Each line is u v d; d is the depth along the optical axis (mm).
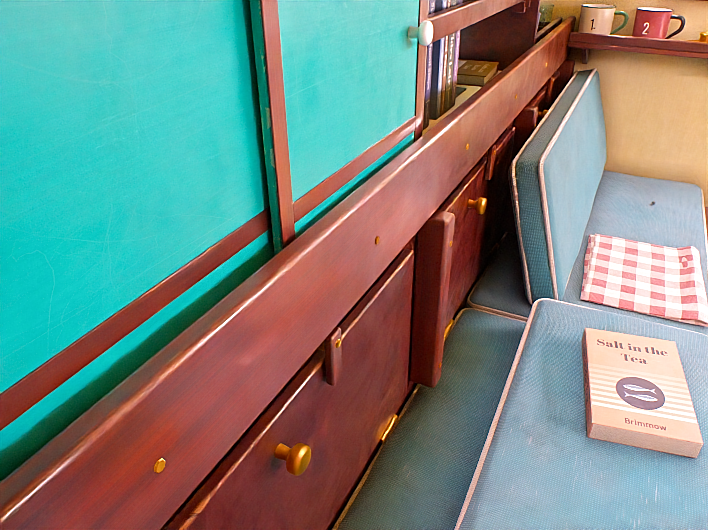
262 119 351
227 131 332
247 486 399
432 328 712
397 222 529
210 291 353
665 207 1280
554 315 826
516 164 851
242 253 375
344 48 411
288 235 397
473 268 946
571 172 985
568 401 673
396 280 594
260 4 313
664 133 1398
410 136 576
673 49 1210
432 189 605
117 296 284
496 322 925
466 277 911
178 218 311
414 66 543
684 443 589
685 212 1261
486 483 580
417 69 548
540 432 636
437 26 656
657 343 726
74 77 233
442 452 698
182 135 299
